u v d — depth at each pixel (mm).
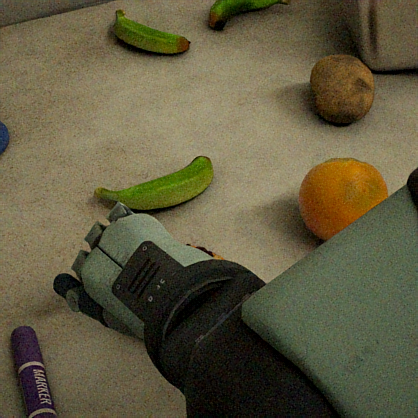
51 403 486
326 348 221
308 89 782
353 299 216
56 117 740
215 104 759
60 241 614
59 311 560
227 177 676
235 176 677
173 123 735
